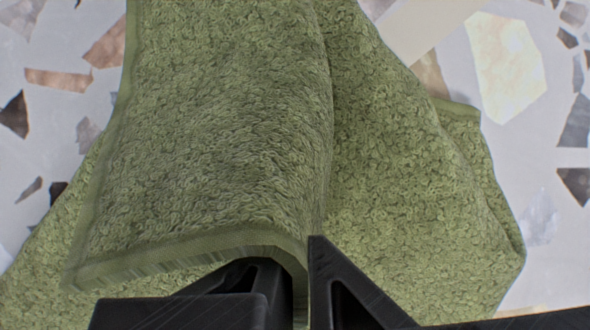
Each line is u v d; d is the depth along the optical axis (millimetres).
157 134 153
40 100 209
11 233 212
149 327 76
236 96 156
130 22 186
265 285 96
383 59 206
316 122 151
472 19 227
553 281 245
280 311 98
